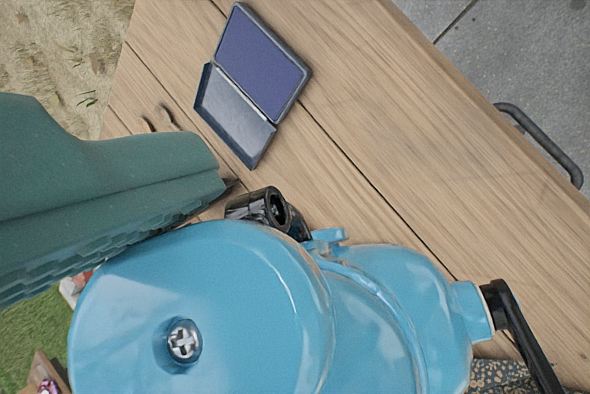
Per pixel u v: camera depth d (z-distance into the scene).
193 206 0.051
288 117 0.406
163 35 0.474
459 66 0.986
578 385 0.331
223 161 0.496
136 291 0.052
